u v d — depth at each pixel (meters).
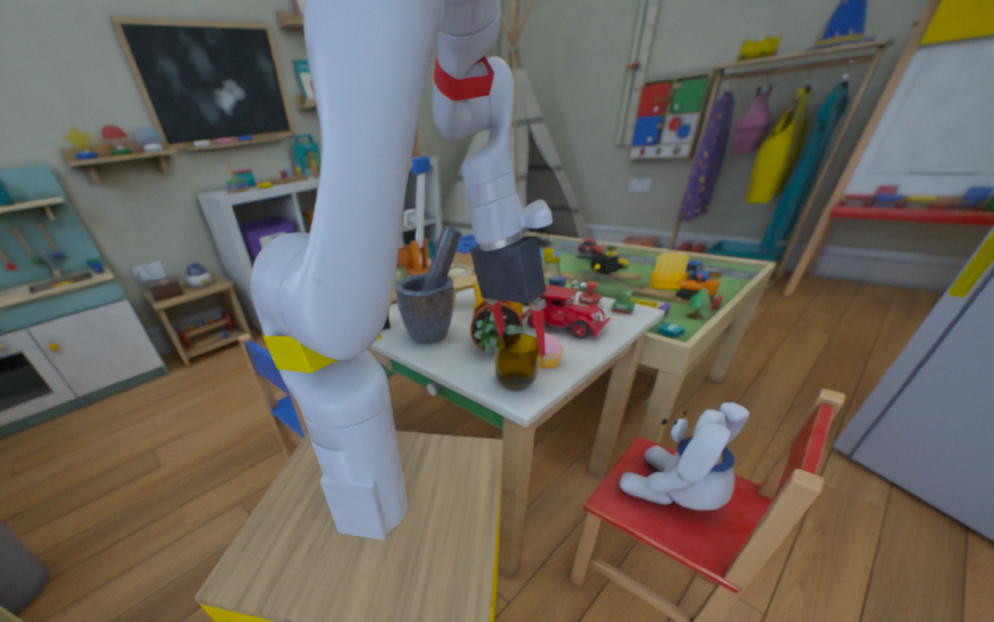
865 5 1.645
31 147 1.665
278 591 0.416
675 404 1.466
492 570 0.411
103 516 1.294
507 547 0.919
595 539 0.825
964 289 0.893
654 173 2.655
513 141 2.524
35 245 1.763
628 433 1.365
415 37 0.248
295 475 0.556
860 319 1.831
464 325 0.950
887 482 1.101
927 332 0.956
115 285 1.783
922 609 0.837
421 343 0.895
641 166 2.693
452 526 0.460
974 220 1.518
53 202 1.665
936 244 1.923
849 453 1.172
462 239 1.483
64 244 1.825
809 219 2.208
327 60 0.240
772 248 2.096
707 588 0.916
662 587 0.929
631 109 2.580
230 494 1.318
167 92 1.872
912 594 0.863
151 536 1.206
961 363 0.913
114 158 1.741
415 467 0.545
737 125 2.003
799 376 1.529
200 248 2.227
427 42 0.258
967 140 1.551
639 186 2.748
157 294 1.950
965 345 0.901
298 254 0.281
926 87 1.582
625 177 2.795
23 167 1.672
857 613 0.843
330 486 0.415
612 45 2.516
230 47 1.962
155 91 1.843
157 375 2.061
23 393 1.907
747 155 2.279
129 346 1.896
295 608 0.399
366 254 0.280
